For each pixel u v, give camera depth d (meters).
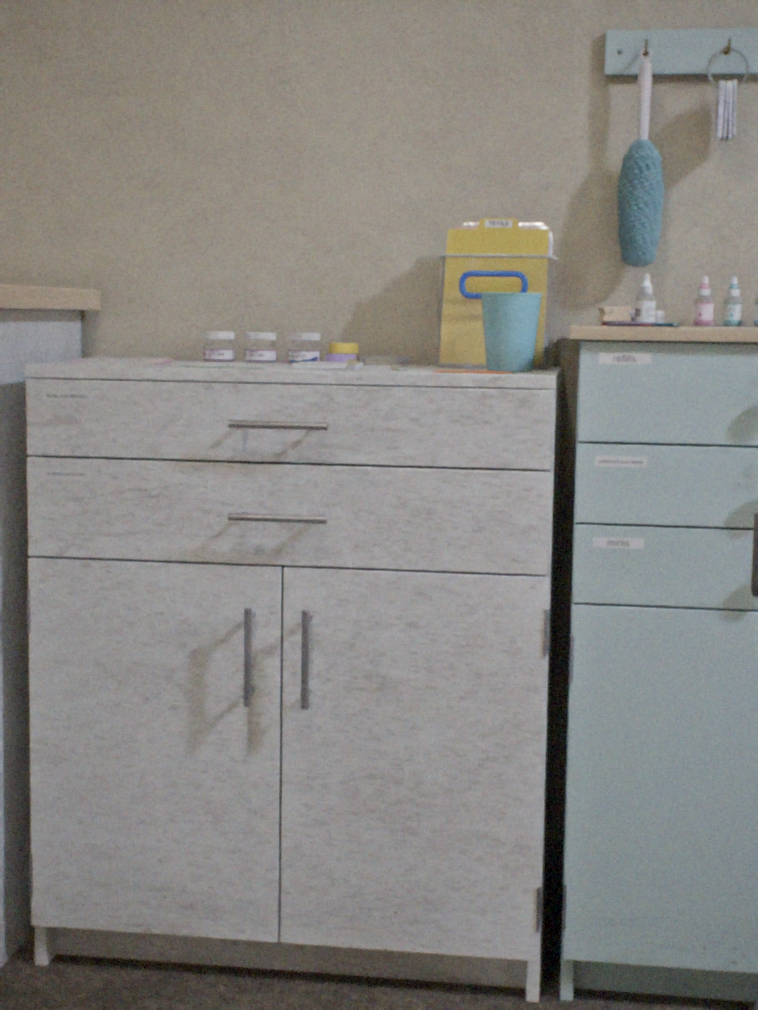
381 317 2.297
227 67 2.287
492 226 2.171
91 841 2.069
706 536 1.923
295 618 1.996
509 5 2.221
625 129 2.219
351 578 1.980
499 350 2.015
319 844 2.026
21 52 2.327
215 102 2.295
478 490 1.944
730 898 1.971
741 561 1.921
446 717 1.983
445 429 1.941
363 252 2.290
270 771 2.024
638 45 2.188
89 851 2.071
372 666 1.989
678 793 1.965
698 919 1.980
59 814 2.071
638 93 2.163
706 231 2.219
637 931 1.992
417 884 2.014
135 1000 2.016
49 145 2.337
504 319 2.004
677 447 1.916
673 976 2.052
